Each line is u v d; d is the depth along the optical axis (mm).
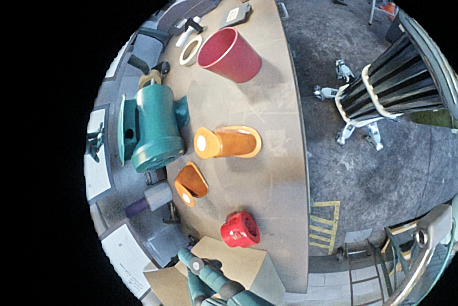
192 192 270
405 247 819
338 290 776
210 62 148
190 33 182
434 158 678
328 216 1212
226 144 173
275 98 205
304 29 751
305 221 253
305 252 280
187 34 176
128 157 132
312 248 1383
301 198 241
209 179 290
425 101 127
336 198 1143
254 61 165
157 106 160
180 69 233
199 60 123
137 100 115
